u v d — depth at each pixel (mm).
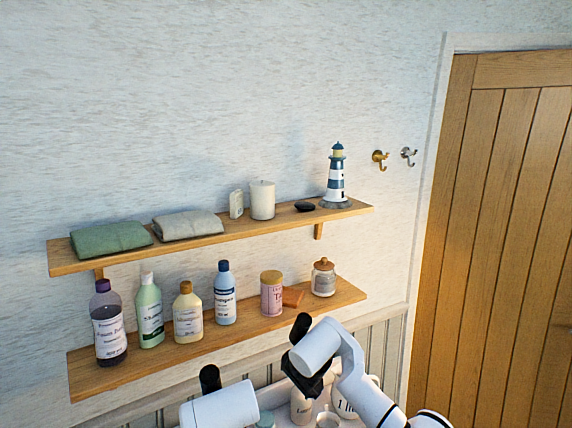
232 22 996
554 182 1551
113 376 941
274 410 1381
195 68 982
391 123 1356
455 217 1618
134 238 871
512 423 1916
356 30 1182
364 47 1212
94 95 894
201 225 945
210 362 1261
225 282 1078
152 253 883
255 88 1073
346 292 1297
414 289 1660
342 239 1398
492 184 1566
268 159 1155
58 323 997
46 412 1049
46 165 887
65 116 879
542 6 1551
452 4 1336
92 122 906
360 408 787
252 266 1236
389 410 775
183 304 1008
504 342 1787
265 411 1309
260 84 1077
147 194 1009
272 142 1146
